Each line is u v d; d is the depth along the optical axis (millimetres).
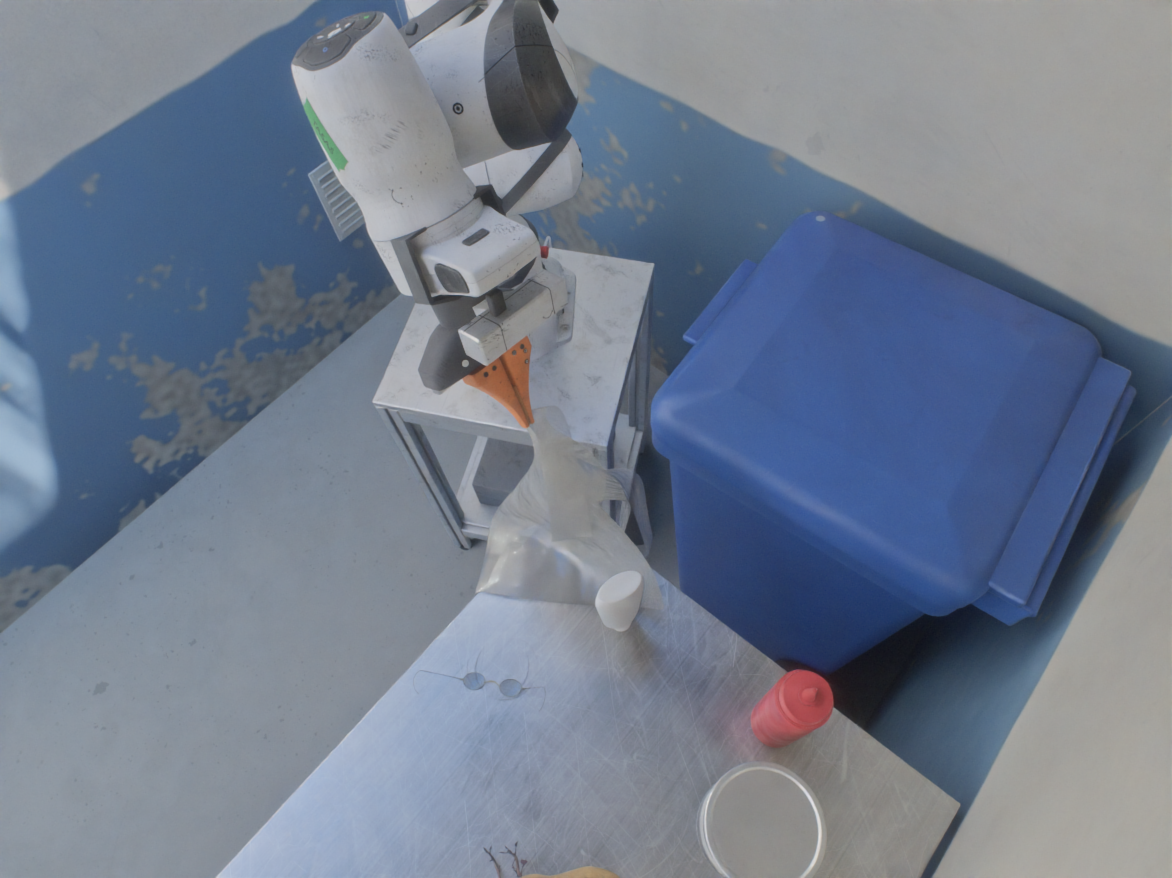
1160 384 1080
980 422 940
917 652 1598
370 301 2142
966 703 1023
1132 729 575
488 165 937
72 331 1495
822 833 651
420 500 1899
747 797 669
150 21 1291
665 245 1636
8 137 1222
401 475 1936
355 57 464
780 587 1236
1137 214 935
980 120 983
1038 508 910
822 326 1022
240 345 1858
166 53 1341
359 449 1978
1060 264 1052
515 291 559
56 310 1446
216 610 1781
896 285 1051
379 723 820
